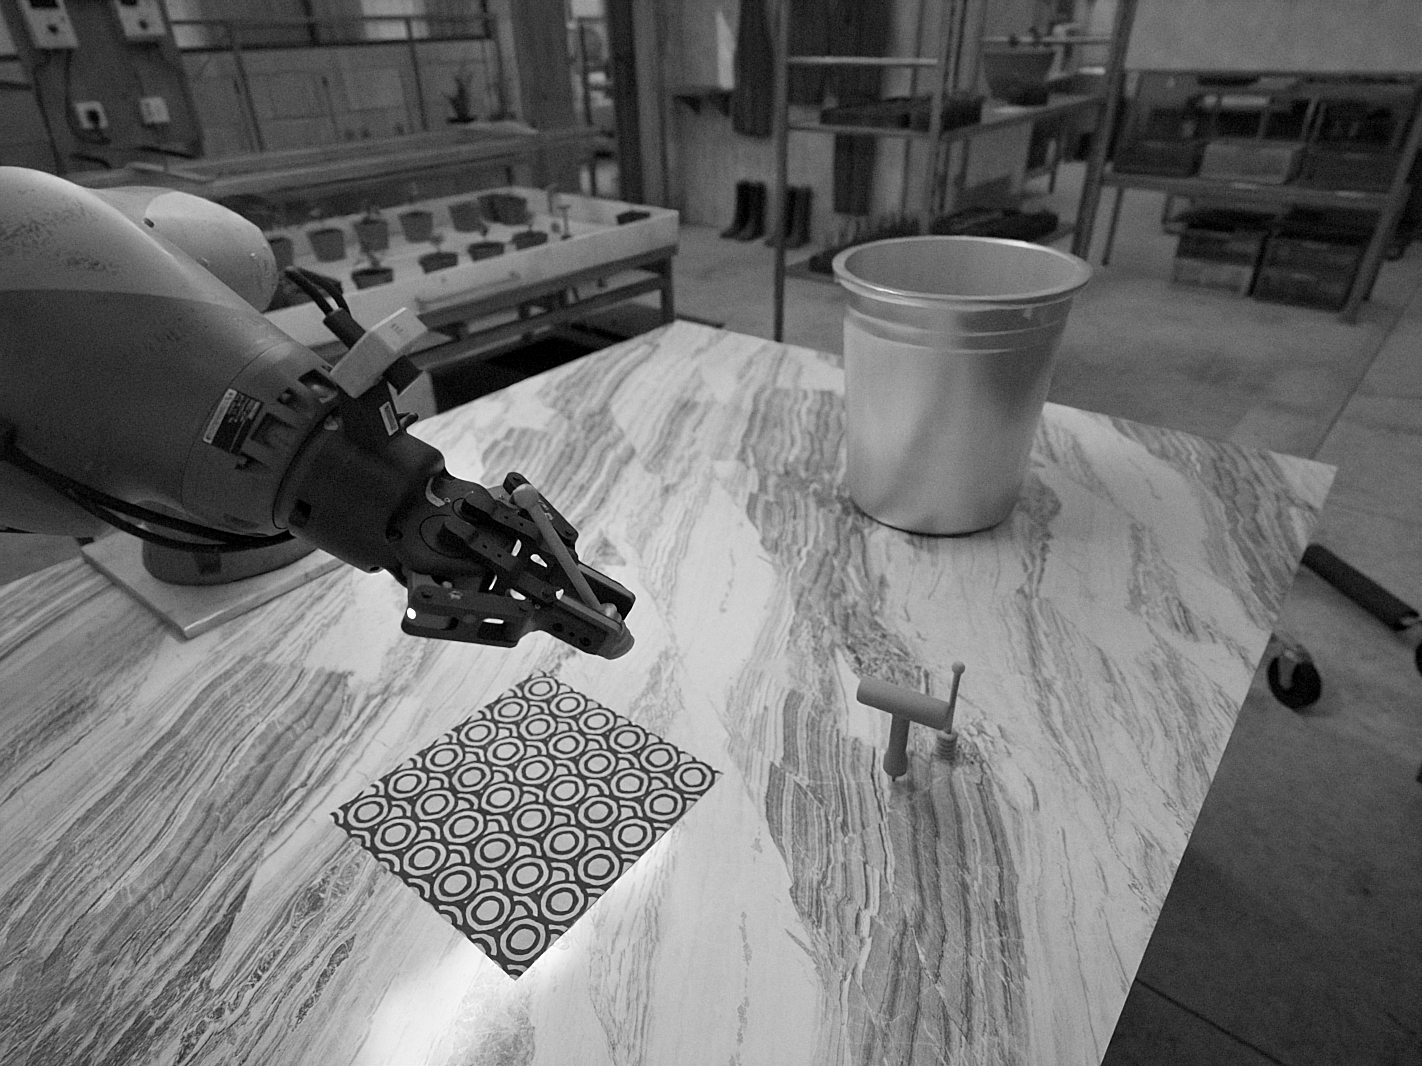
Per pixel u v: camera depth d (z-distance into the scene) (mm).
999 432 1097
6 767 863
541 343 3455
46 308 386
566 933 692
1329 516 2832
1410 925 1598
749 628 1025
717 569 1134
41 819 806
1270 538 1167
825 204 6063
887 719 889
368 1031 630
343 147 2530
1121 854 744
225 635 1037
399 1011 642
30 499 398
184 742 886
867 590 1085
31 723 916
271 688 953
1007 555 1146
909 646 989
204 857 764
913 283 1261
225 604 1062
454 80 4873
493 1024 632
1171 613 1031
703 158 6578
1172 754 840
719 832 773
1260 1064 1397
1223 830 1784
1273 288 4710
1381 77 5763
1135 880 722
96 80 3453
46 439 394
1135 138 5122
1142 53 4571
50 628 1058
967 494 1144
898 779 821
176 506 435
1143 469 1345
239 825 793
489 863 749
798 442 1457
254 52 4295
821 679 944
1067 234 3479
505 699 927
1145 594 1065
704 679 949
